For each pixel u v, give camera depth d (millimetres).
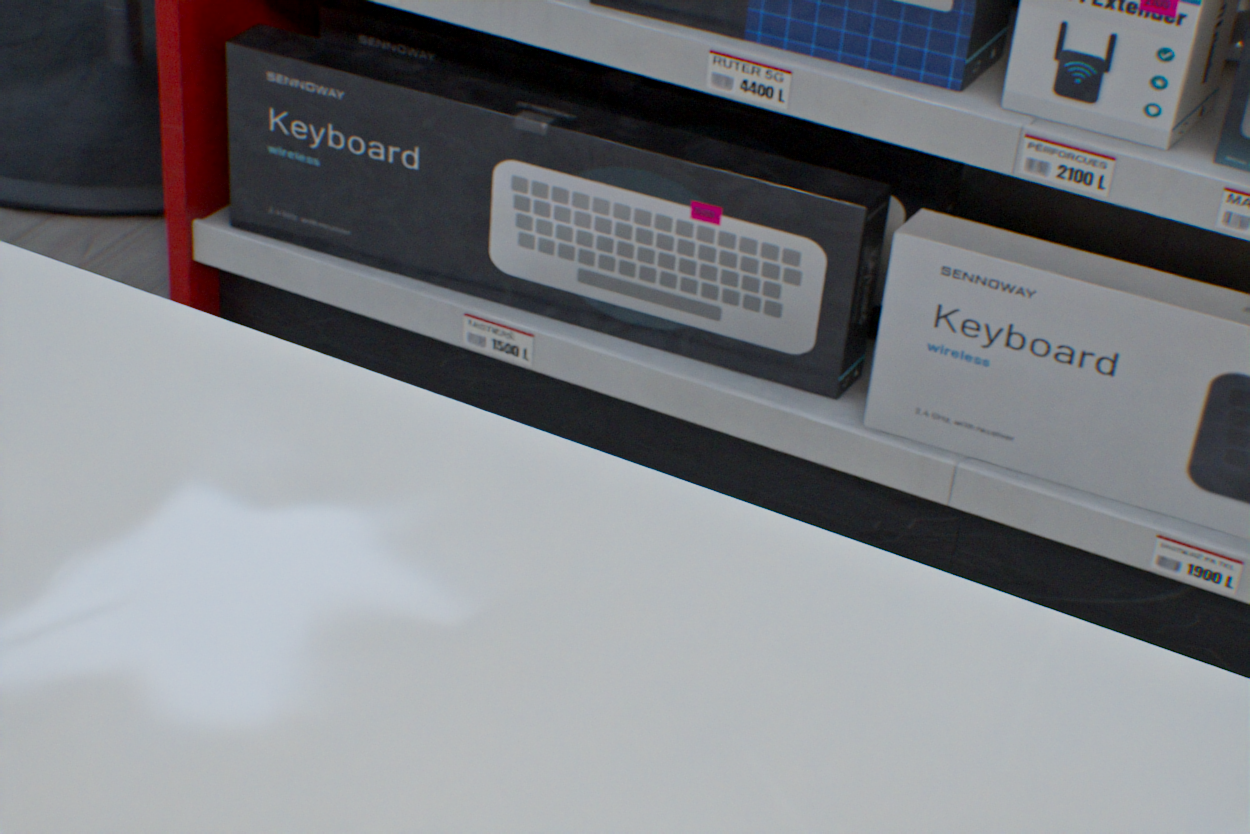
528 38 1677
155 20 2463
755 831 464
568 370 1817
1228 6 1519
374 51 1886
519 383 1888
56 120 2273
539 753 479
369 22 1873
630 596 521
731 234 1724
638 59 1644
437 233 1836
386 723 483
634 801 469
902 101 1567
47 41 2407
